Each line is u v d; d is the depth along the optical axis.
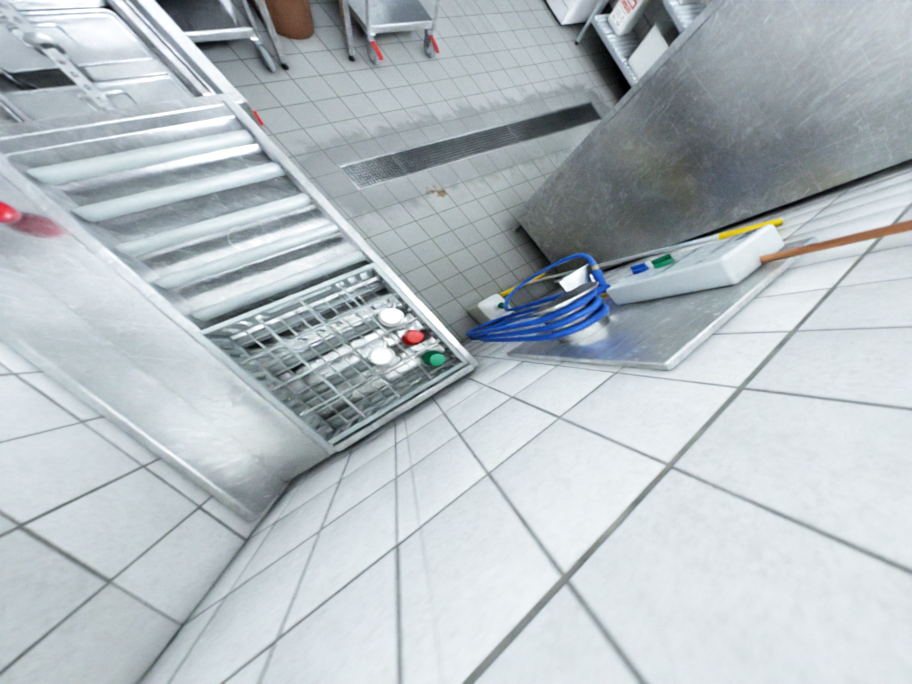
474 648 0.166
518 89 2.061
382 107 1.693
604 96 2.372
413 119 1.756
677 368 0.339
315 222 0.781
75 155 0.598
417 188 1.732
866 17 0.558
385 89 1.708
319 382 0.690
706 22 0.703
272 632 0.255
